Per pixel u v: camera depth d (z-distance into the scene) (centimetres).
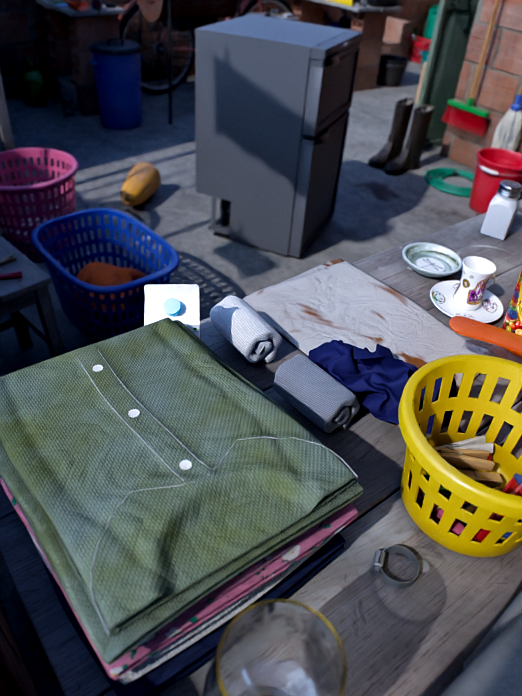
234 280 228.7
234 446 43.7
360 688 40.9
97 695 39.4
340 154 253.1
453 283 84.4
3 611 112.2
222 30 202.5
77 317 189.3
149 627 33.6
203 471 41.4
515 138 308.6
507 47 302.5
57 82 396.7
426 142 368.2
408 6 581.0
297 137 210.4
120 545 36.3
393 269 88.5
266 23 220.5
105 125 357.6
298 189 223.1
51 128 353.3
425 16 604.2
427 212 292.4
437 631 44.6
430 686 41.2
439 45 326.5
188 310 60.9
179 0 333.7
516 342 62.5
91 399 47.2
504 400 54.5
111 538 36.7
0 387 48.1
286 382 60.1
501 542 51.2
